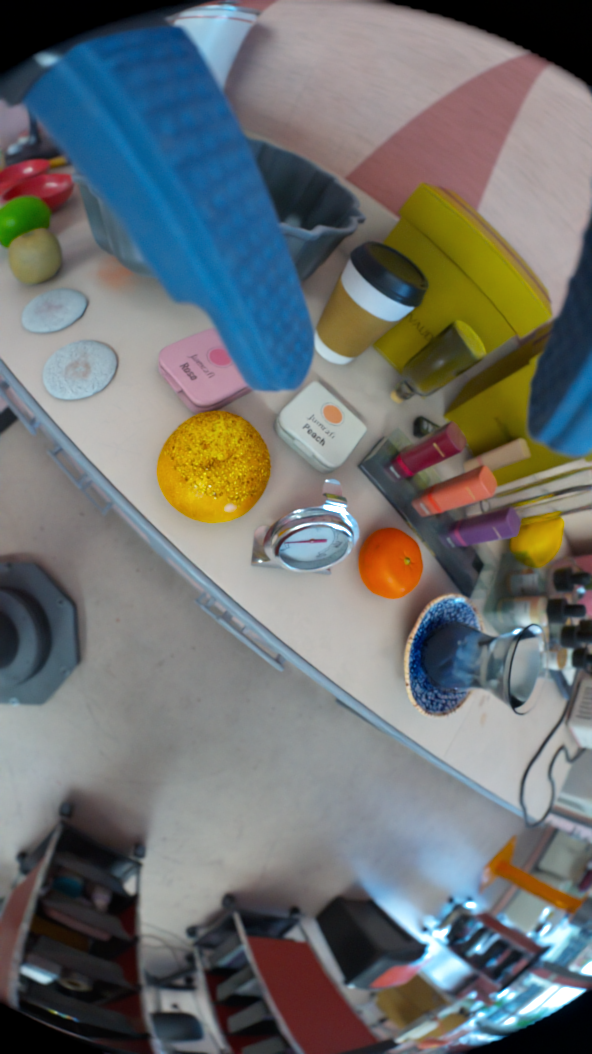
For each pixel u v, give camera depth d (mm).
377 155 184
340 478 236
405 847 1061
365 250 152
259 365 53
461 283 178
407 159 174
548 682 324
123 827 702
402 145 161
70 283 176
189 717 873
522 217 162
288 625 201
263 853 844
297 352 58
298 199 221
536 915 914
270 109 165
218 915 704
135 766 775
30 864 464
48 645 703
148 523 179
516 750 281
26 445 807
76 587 817
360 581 227
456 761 239
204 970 430
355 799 1020
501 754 268
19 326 157
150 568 914
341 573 222
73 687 758
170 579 932
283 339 52
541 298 151
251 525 203
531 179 120
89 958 197
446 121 111
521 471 277
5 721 643
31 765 642
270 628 196
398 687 225
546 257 179
